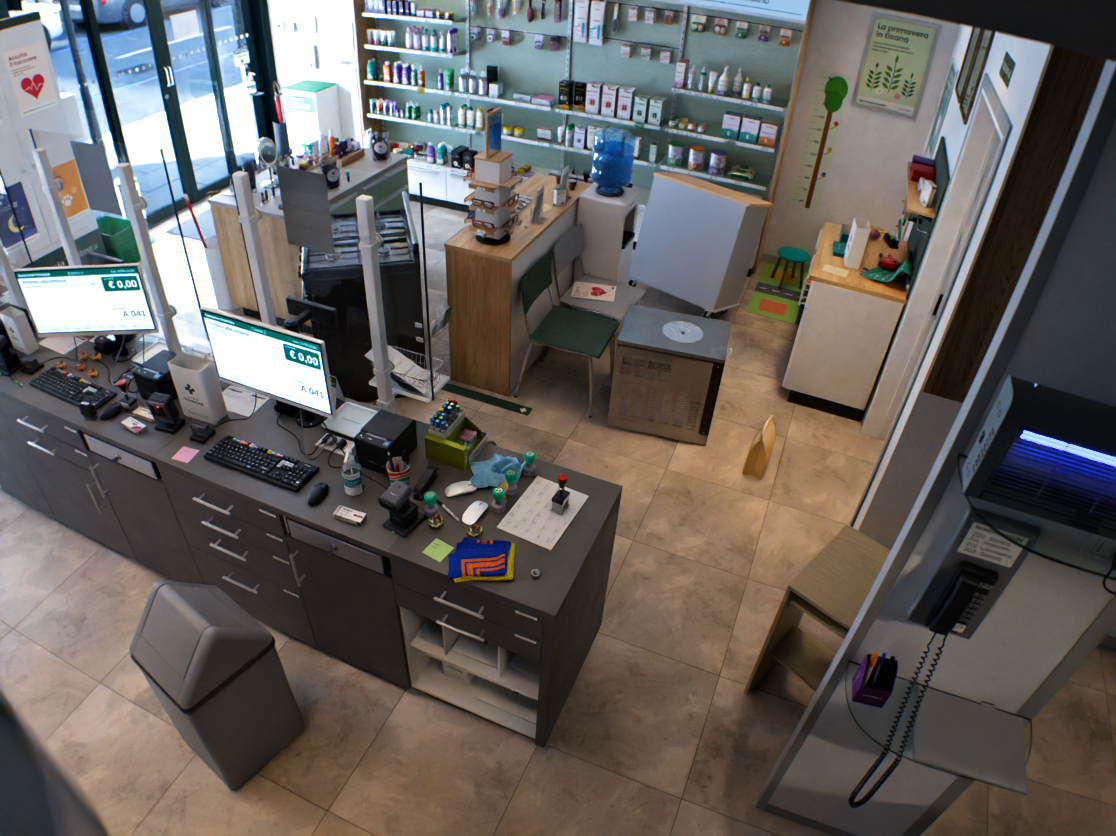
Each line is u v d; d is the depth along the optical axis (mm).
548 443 4316
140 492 2934
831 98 5367
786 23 5170
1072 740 2928
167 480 2771
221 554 2946
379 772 2756
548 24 5860
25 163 4706
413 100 6748
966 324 2710
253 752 2631
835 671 2097
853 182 5670
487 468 2698
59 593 3284
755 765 2847
